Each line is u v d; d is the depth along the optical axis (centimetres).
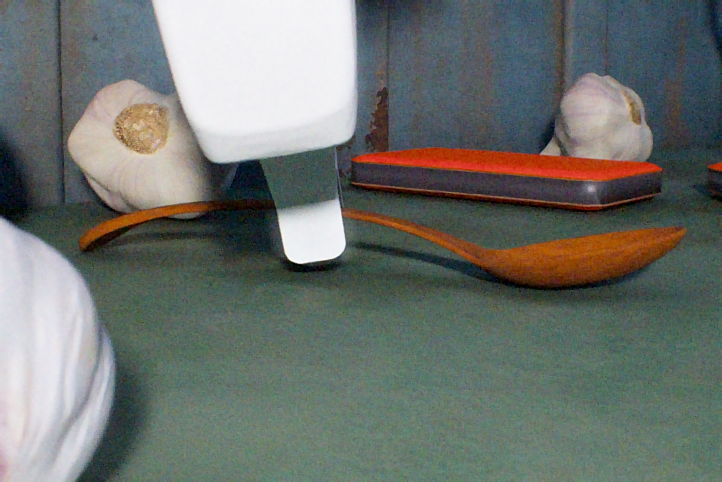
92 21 52.8
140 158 45.3
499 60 71.3
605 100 61.8
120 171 45.5
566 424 21.4
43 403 14.0
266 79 25.0
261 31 24.8
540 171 50.2
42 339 14.1
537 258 32.0
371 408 22.4
